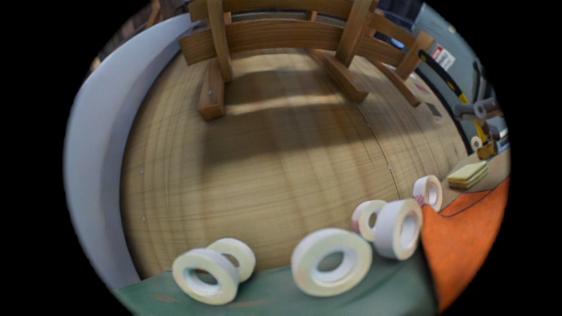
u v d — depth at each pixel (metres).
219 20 0.105
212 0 0.053
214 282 0.093
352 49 0.217
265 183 0.191
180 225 0.156
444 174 0.235
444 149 0.273
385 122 0.259
